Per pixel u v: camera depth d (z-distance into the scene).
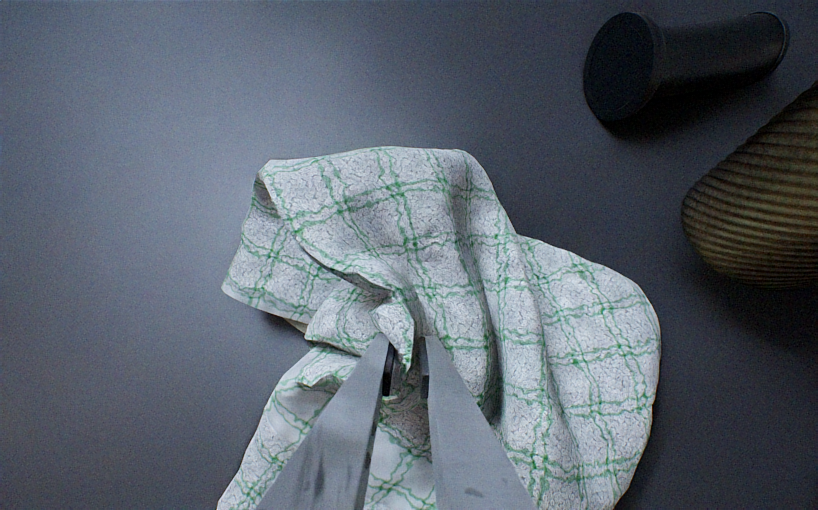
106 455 0.176
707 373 0.177
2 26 0.314
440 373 0.091
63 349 0.198
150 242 0.222
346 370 0.132
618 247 0.206
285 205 0.118
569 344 0.168
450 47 0.277
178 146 0.251
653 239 0.207
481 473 0.053
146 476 0.171
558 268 0.188
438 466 0.060
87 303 0.208
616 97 0.222
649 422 0.154
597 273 0.181
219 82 0.274
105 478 0.172
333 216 0.124
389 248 0.139
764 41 0.209
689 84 0.216
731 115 0.239
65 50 0.297
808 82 0.247
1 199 0.240
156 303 0.206
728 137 0.232
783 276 0.145
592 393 0.155
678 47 0.202
